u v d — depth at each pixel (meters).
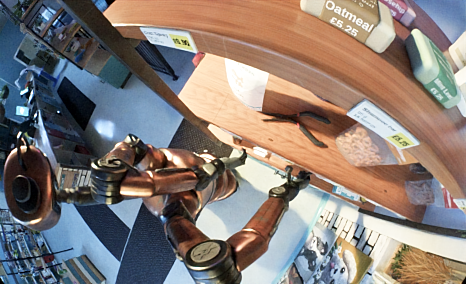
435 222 0.210
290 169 0.485
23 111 1.148
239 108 0.473
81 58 1.321
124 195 0.303
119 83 2.071
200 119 0.517
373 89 0.081
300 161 0.418
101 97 2.238
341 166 0.398
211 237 1.557
